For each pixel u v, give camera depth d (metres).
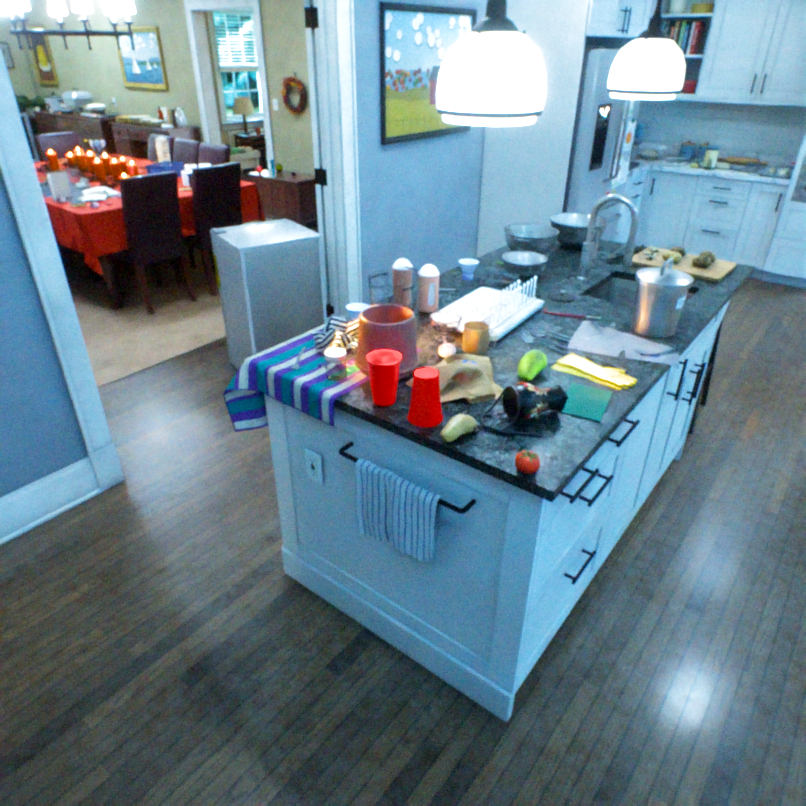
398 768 1.712
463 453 1.463
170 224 4.486
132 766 1.713
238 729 1.807
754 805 1.634
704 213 5.377
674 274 1.994
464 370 1.697
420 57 3.561
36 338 2.350
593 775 1.699
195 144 5.651
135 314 4.579
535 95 1.451
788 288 5.177
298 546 2.218
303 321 3.543
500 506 1.510
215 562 2.391
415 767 1.715
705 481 2.858
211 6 6.802
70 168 5.567
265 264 3.258
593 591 2.275
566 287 2.484
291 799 1.640
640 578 2.332
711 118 5.574
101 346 4.088
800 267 5.075
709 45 5.089
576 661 2.014
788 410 3.425
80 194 4.681
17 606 2.198
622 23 4.013
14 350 2.300
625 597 2.251
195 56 7.279
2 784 1.669
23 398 2.383
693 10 5.139
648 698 1.901
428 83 3.690
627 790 1.665
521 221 4.443
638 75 2.211
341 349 1.772
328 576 2.167
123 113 8.676
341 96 3.164
